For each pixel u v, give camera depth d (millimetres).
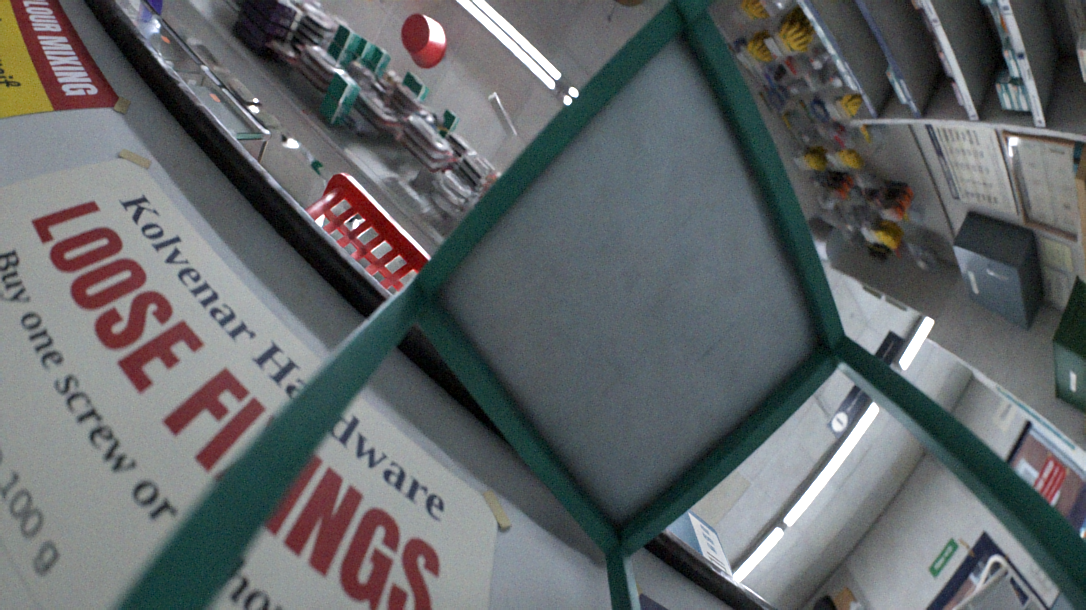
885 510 3790
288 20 1503
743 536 3759
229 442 227
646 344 386
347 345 220
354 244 578
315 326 380
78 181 203
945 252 1802
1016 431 2530
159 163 314
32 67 173
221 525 105
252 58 1379
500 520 394
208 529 99
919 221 1731
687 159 338
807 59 1899
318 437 167
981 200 1276
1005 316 1291
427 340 477
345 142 1563
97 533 117
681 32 308
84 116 236
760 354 391
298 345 343
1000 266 1171
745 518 3688
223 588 95
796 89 2217
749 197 347
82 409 141
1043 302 1112
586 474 427
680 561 575
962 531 2747
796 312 379
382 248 2907
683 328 382
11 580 56
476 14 2383
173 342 230
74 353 150
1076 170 478
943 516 3042
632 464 425
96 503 125
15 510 74
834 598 3655
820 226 2275
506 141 2714
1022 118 645
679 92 322
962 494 2924
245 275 340
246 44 1431
